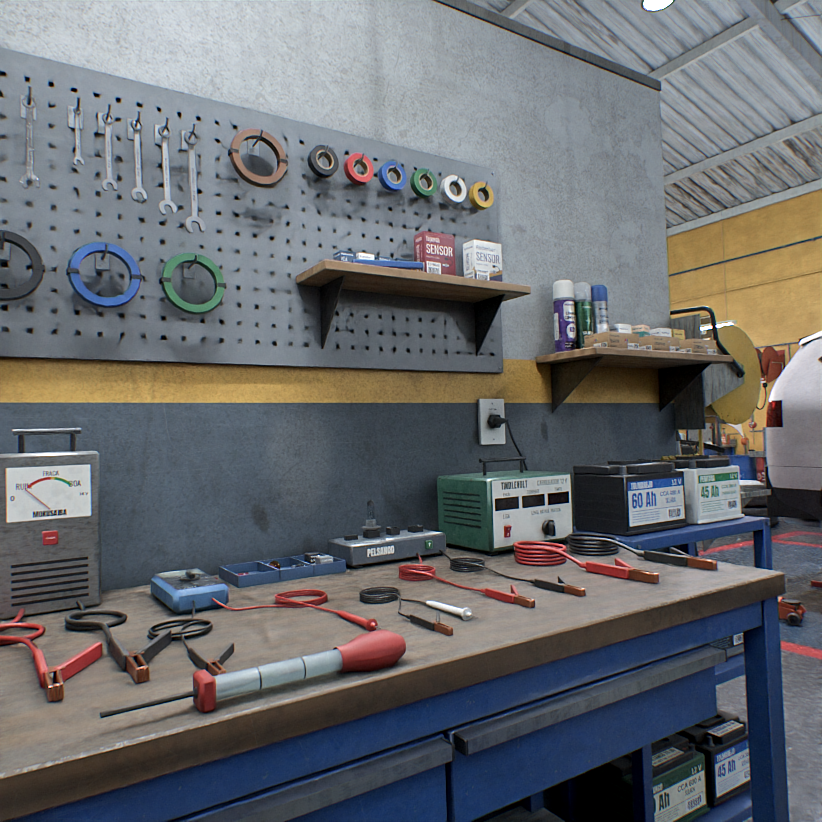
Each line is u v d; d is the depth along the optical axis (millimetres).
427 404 1653
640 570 1175
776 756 1175
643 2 5959
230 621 989
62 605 1079
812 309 9522
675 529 1746
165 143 1292
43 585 1066
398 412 1605
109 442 1253
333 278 1416
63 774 569
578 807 1810
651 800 1572
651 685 972
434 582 1207
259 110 1449
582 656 934
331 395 1510
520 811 1694
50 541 1070
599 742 942
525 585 1161
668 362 1945
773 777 1168
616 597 1057
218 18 1408
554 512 1541
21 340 1170
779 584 1189
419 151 1658
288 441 1448
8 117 1176
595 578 1198
